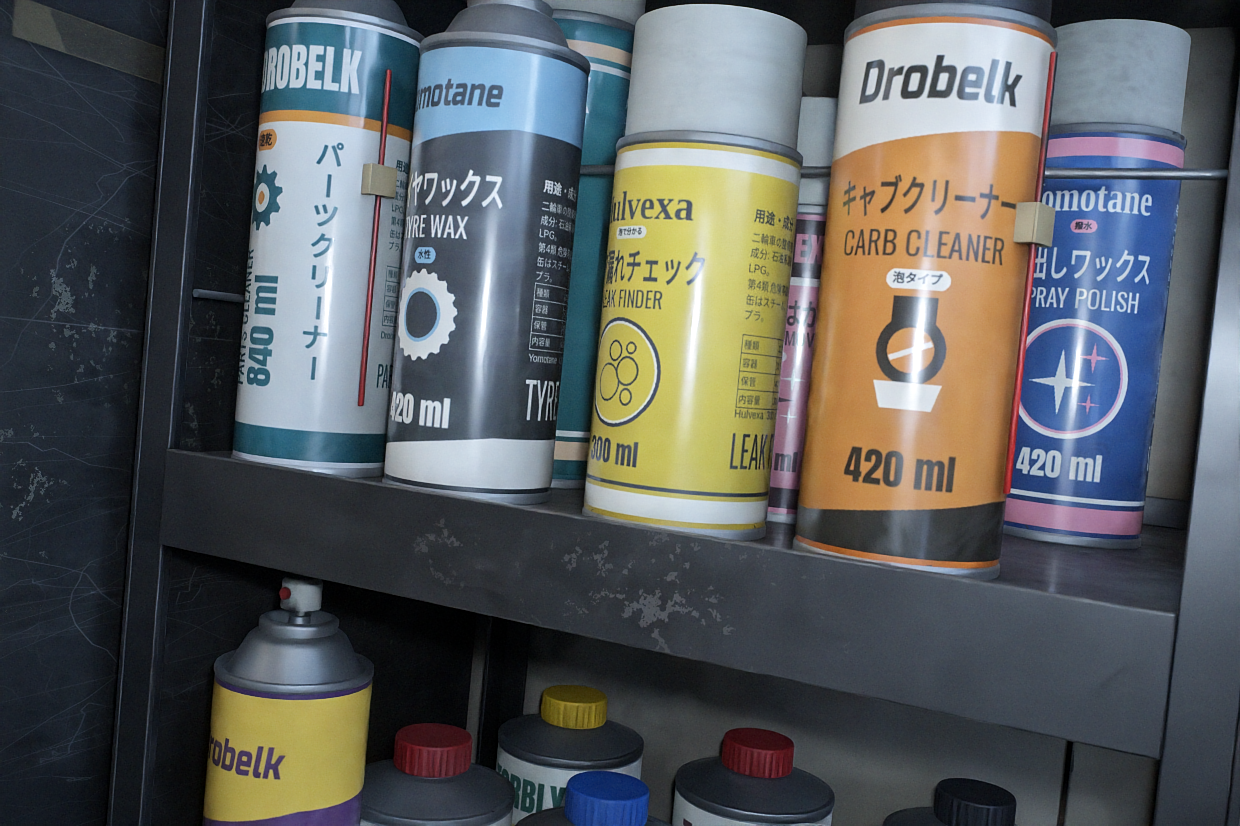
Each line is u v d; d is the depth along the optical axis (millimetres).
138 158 501
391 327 479
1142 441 475
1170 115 470
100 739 515
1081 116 472
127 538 517
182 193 475
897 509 348
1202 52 587
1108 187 465
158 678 507
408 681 719
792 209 398
